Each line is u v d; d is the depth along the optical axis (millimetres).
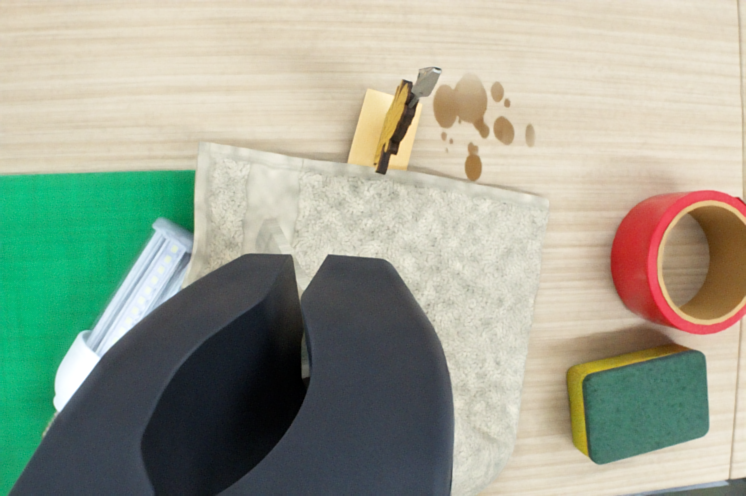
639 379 362
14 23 338
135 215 350
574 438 388
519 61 374
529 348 386
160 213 352
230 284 126
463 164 374
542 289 385
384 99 359
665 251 393
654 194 390
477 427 353
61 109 345
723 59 391
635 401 363
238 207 336
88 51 345
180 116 353
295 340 151
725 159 395
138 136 351
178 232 353
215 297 121
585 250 387
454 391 354
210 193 326
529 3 373
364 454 82
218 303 118
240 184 337
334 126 364
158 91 351
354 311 114
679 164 391
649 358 372
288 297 142
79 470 80
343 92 363
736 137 395
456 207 364
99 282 350
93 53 345
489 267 365
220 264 327
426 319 113
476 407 355
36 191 342
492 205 369
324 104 362
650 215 356
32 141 344
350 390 93
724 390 406
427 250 356
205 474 112
